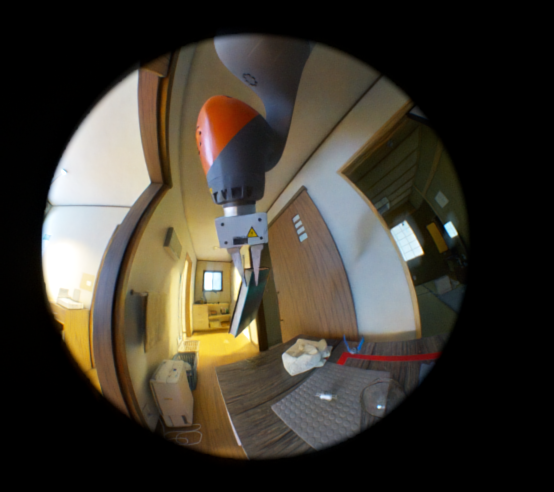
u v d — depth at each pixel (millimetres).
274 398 124
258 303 345
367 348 187
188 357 706
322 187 722
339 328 433
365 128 244
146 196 467
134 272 385
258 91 58
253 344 1501
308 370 225
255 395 143
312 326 620
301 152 781
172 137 408
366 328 306
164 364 333
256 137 95
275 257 1237
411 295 146
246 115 73
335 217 628
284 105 71
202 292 2972
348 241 534
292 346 449
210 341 1570
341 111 303
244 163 109
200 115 67
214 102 54
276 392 149
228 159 102
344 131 402
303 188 869
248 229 167
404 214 1184
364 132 267
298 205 944
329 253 625
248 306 262
